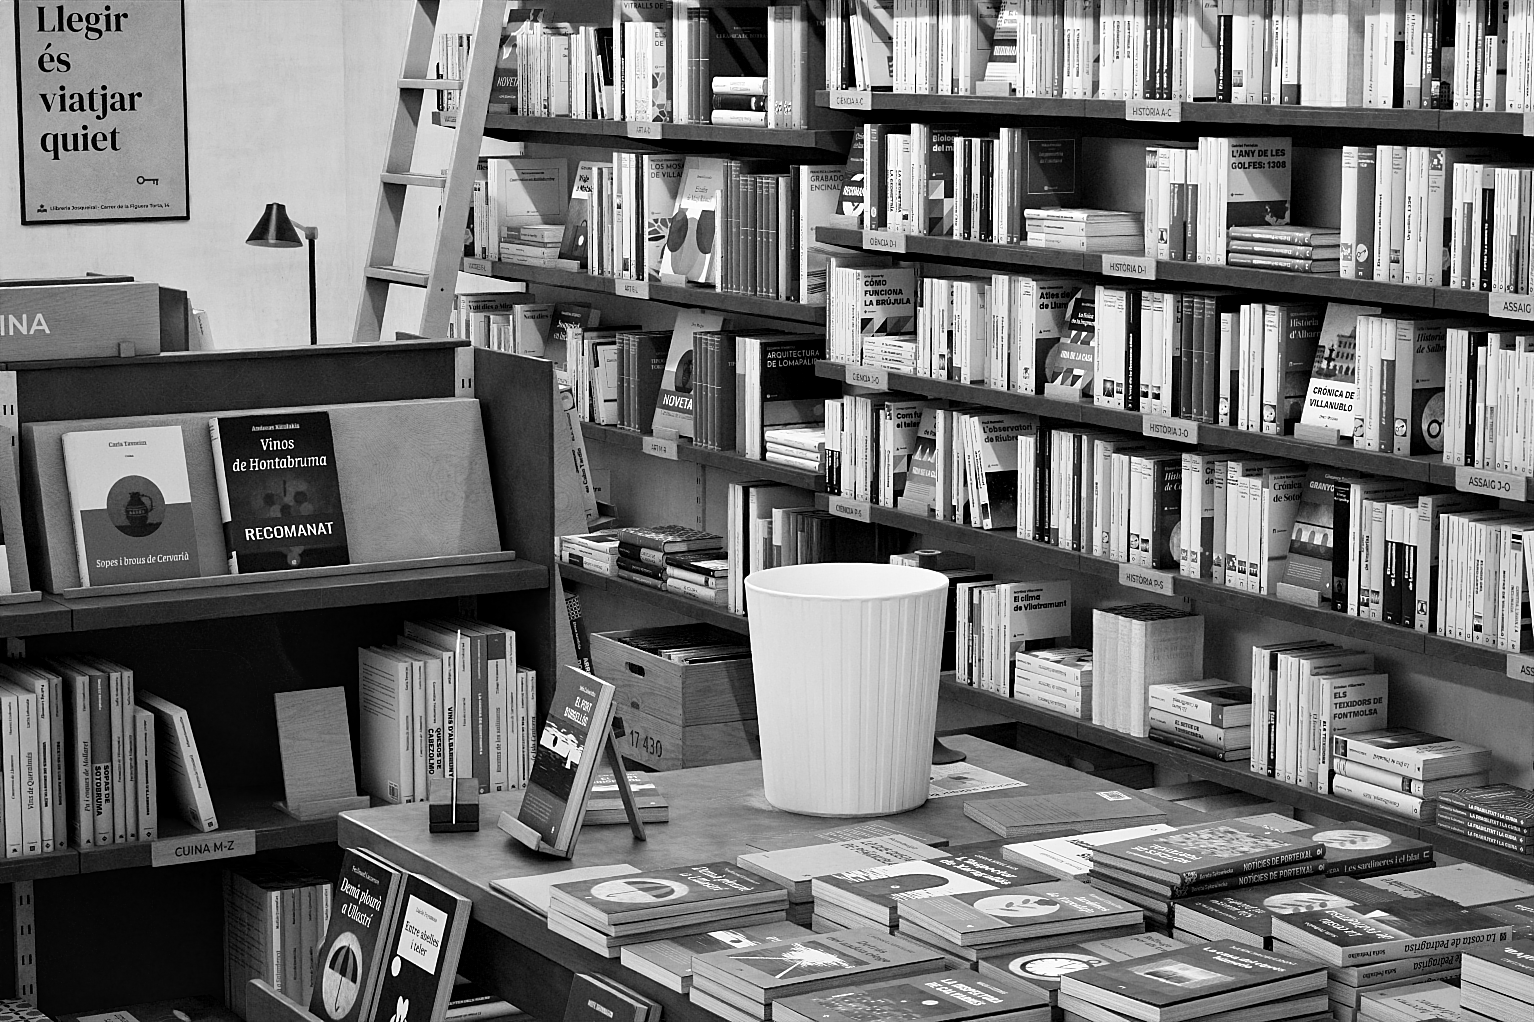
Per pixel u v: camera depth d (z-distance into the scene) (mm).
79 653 5392
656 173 8242
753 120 7762
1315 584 6135
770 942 3500
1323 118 5956
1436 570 5832
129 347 5443
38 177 10022
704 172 8151
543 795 3978
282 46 10369
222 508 5415
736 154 8333
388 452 5595
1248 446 6210
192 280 10317
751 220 7795
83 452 5306
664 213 8266
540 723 5591
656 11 8351
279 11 10350
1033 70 6760
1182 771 6461
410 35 8848
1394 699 6334
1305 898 3454
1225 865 3477
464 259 9119
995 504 7023
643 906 3527
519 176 9002
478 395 5749
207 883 5640
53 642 5453
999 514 7025
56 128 10031
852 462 7477
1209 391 6331
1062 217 6708
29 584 5261
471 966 3932
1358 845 3754
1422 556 5837
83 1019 5432
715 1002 3309
